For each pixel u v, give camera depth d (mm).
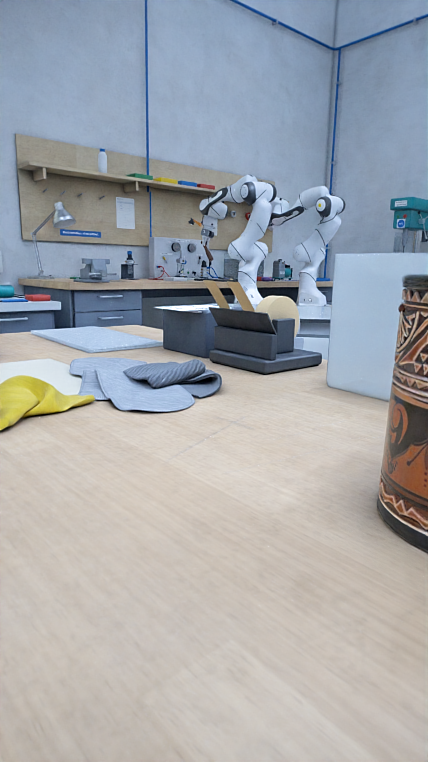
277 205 3302
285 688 172
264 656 186
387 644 193
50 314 2617
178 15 3597
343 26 4602
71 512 291
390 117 4379
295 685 174
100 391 560
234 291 666
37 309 2536
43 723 157
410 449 260
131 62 3431
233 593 222
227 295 4290
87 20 3189
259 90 4211
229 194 2889
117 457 376
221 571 238
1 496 309
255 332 691
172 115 3713
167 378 570
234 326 729
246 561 246
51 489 321
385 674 179
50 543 259
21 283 3134
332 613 210
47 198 3210
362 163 4639
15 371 667
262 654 187
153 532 271
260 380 646
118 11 3308
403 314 270
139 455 381
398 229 4459
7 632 196
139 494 316
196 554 251
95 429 439
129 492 319
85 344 885
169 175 3769
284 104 4425
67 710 162
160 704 165
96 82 3298
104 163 3257
